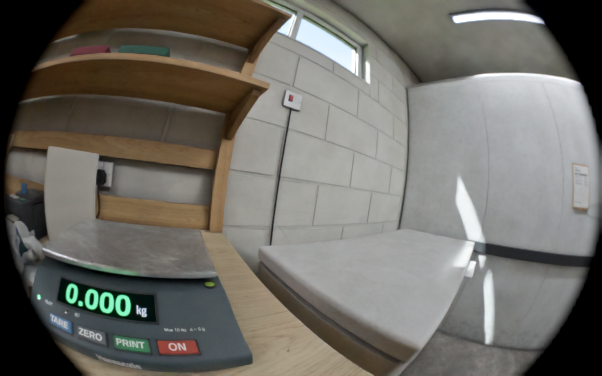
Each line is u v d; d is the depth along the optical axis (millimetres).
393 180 1315
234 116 505
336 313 306
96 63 144
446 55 1100
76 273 72
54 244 61
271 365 118
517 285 491
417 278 427
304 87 795
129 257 142
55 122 176
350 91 978
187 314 124
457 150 1074
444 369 423
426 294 330
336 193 966
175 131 517
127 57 188
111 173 373
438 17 674
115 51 278
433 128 1241
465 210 994
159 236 235
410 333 201
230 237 665
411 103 1403
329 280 420
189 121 540
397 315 262
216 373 88
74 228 123
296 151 804
